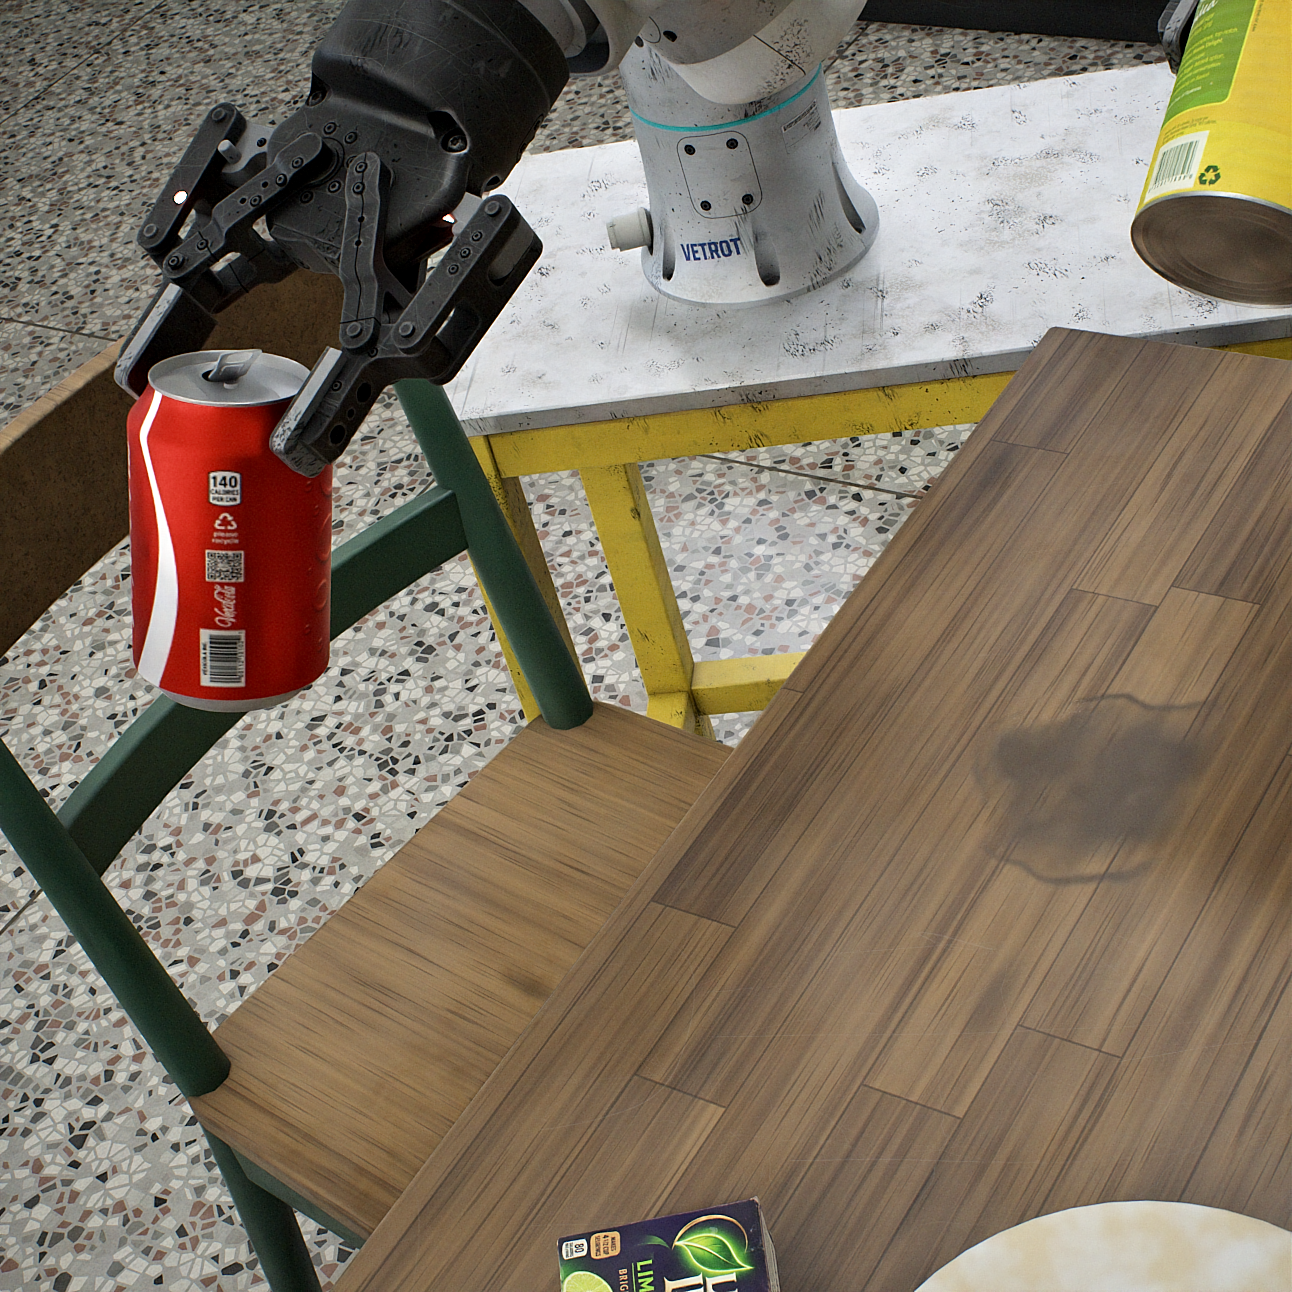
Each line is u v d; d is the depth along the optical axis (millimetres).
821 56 937
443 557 1406
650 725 1467
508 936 1355
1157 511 1069
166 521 738
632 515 1858
